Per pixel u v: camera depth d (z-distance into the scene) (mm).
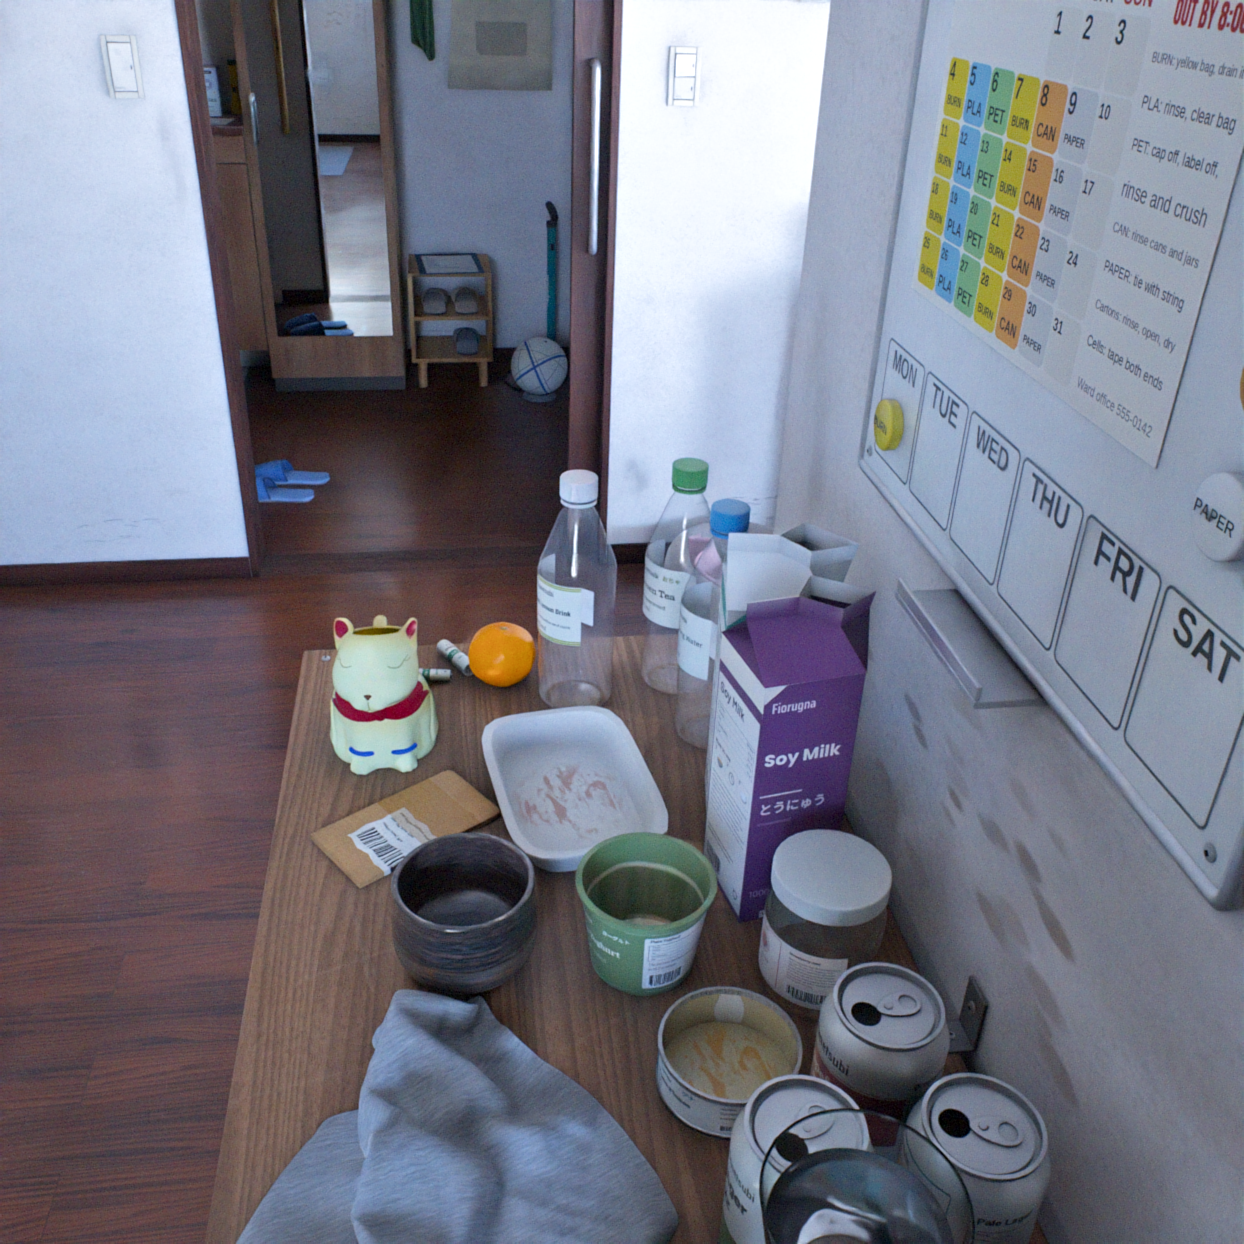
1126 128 520
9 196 2562
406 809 913
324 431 3968
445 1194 610
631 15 2550
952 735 755
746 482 3133
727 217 2787
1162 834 513
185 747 2436
